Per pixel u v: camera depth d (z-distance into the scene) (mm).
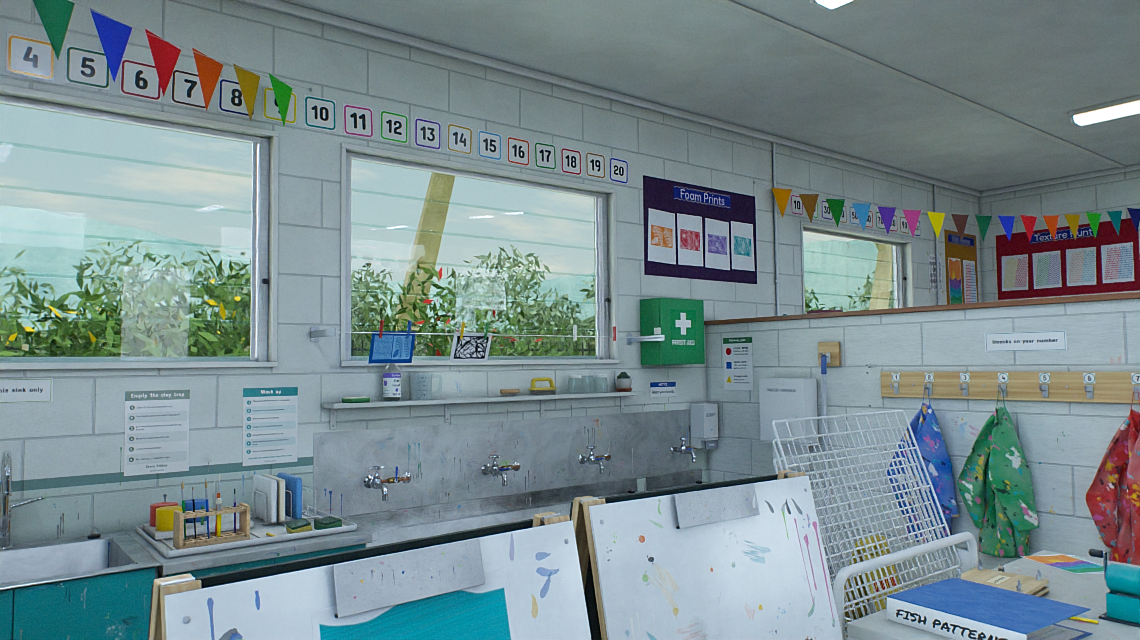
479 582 1112
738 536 1571
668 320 4250
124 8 2841
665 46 3670
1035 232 6571
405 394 3452
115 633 2215
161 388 2857
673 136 4577
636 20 3388
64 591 2146
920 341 3633
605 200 4288
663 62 3864
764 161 5092
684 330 4322
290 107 3196
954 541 2243
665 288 4479
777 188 5054
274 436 3096
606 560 1380
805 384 3992
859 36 3582
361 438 3317
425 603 1064
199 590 894
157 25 2905
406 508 3420
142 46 2871
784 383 4075
